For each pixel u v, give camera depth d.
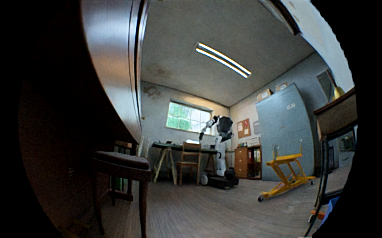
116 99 0.161
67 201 0.109
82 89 0.097
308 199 0.270
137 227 0.354
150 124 2.572
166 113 2.843
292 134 1.249
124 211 0.489
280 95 1.599
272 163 0.830
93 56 0.058
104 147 0.591
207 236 0.345
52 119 0.118
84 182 0.284
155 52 1.919
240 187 1.431
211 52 1.795
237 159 2.535
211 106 3.580
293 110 1.286
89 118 0.239
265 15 0.751
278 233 0.161
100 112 0.181
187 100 3.258
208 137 3.128
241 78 2.422
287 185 0.738
